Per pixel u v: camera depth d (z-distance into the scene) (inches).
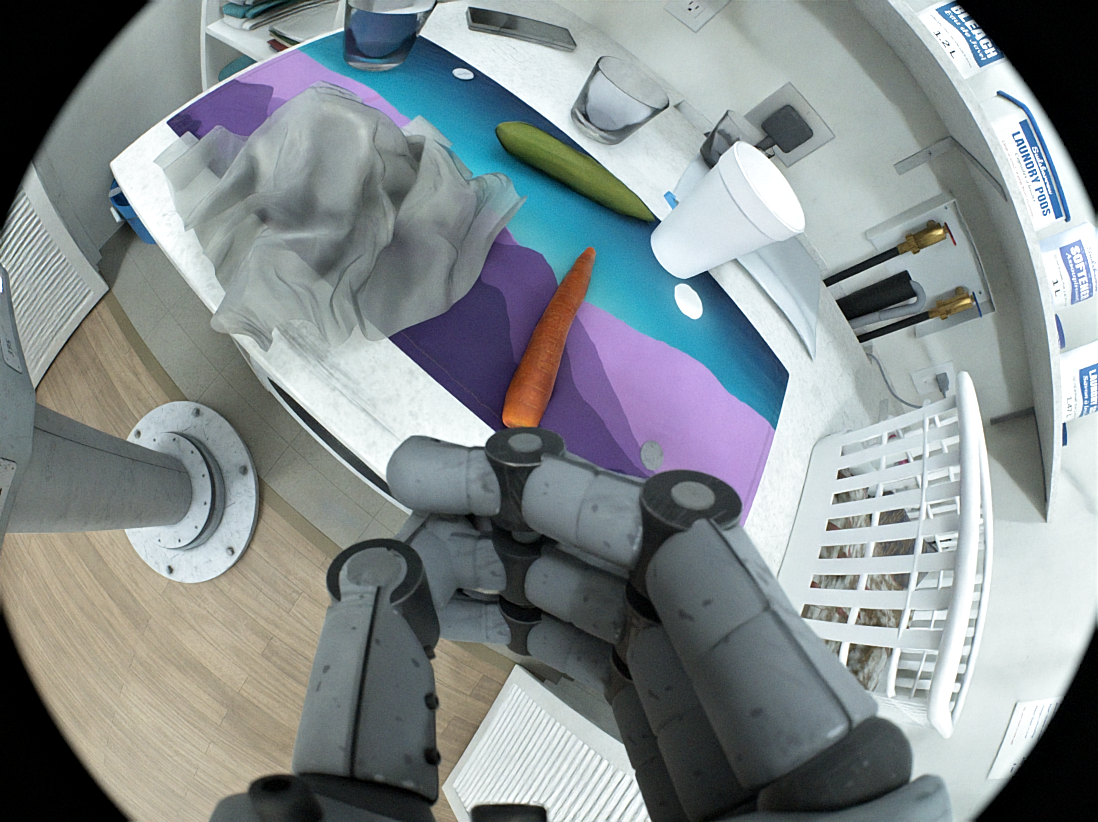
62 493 8.56
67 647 15.32
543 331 10.98
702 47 17.10
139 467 18.01
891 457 16.63
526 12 16.17
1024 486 15.84
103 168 17.96
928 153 13.05
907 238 17.49
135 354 29.49
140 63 11.32
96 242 24.56
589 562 2.84
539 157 12.00
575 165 12.29
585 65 16.73
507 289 11.70
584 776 24.56
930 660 16.43
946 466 9.94
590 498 2.27
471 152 12.12
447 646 41.12
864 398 22.97
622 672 2.65
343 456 30.94
